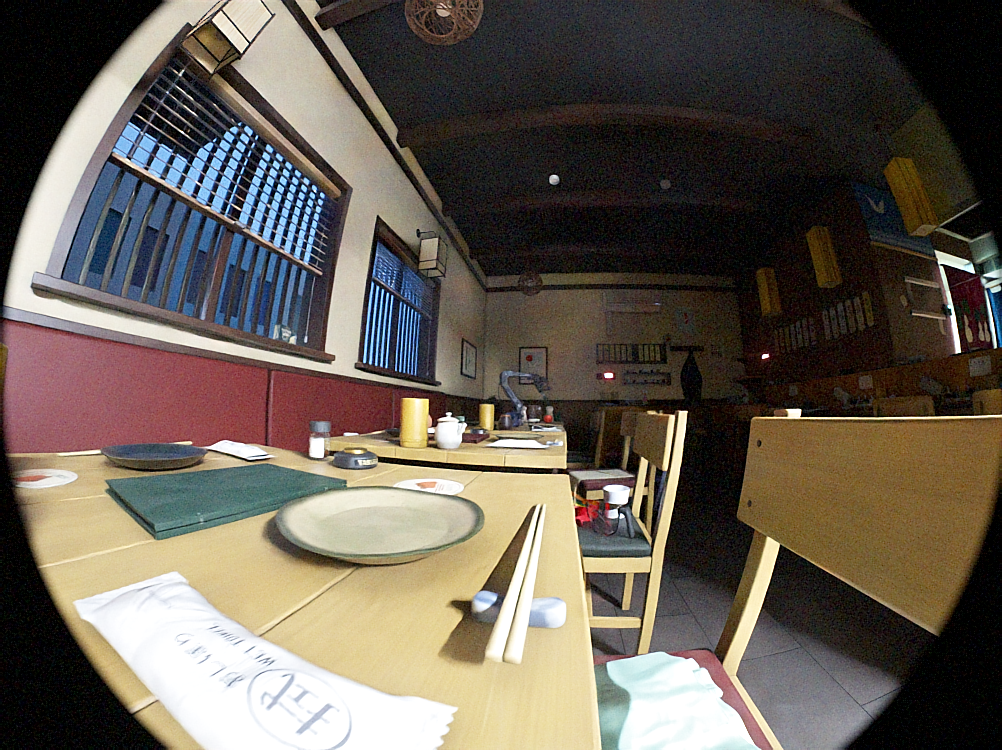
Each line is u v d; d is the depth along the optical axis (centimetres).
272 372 109.4
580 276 469.2
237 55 53.9
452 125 189.7
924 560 8.8
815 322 252.7
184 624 6.0
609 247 370.6
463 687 8.3
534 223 340.3
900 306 153.6
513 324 478.4
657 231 335.1
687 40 111.8
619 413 394.5
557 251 382.5
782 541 24.7
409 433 78.3
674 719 19.3
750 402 347.9
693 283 437.5
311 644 9.2
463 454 73.2
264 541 17.5
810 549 20.4
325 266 147.9
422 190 247.6
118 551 9.8
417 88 162.0
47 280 28.6
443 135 196.7
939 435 10.1
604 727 20.0
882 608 54.3
